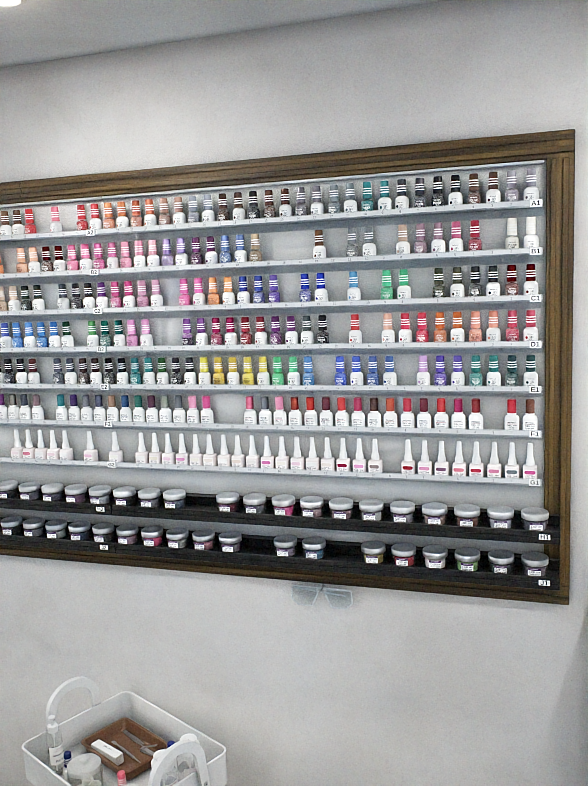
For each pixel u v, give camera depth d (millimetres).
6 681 2230
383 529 1671
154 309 1808
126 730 1999
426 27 1569
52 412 2007
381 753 1892
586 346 1581
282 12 1567
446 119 1588
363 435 1755
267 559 1772
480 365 1646
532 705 1751
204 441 1884
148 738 1944
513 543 1691
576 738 1733
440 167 1588
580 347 1585
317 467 1768
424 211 1578
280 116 1694
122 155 1827
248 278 1774
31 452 2009
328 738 1931
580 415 1608
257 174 1705
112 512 1882
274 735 1979
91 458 1949
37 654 2176
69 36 1658
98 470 1994
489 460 1676
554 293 1559
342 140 1661
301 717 1945
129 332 1858
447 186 1603
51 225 1868
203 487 1907
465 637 1772
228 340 1777
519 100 1539
